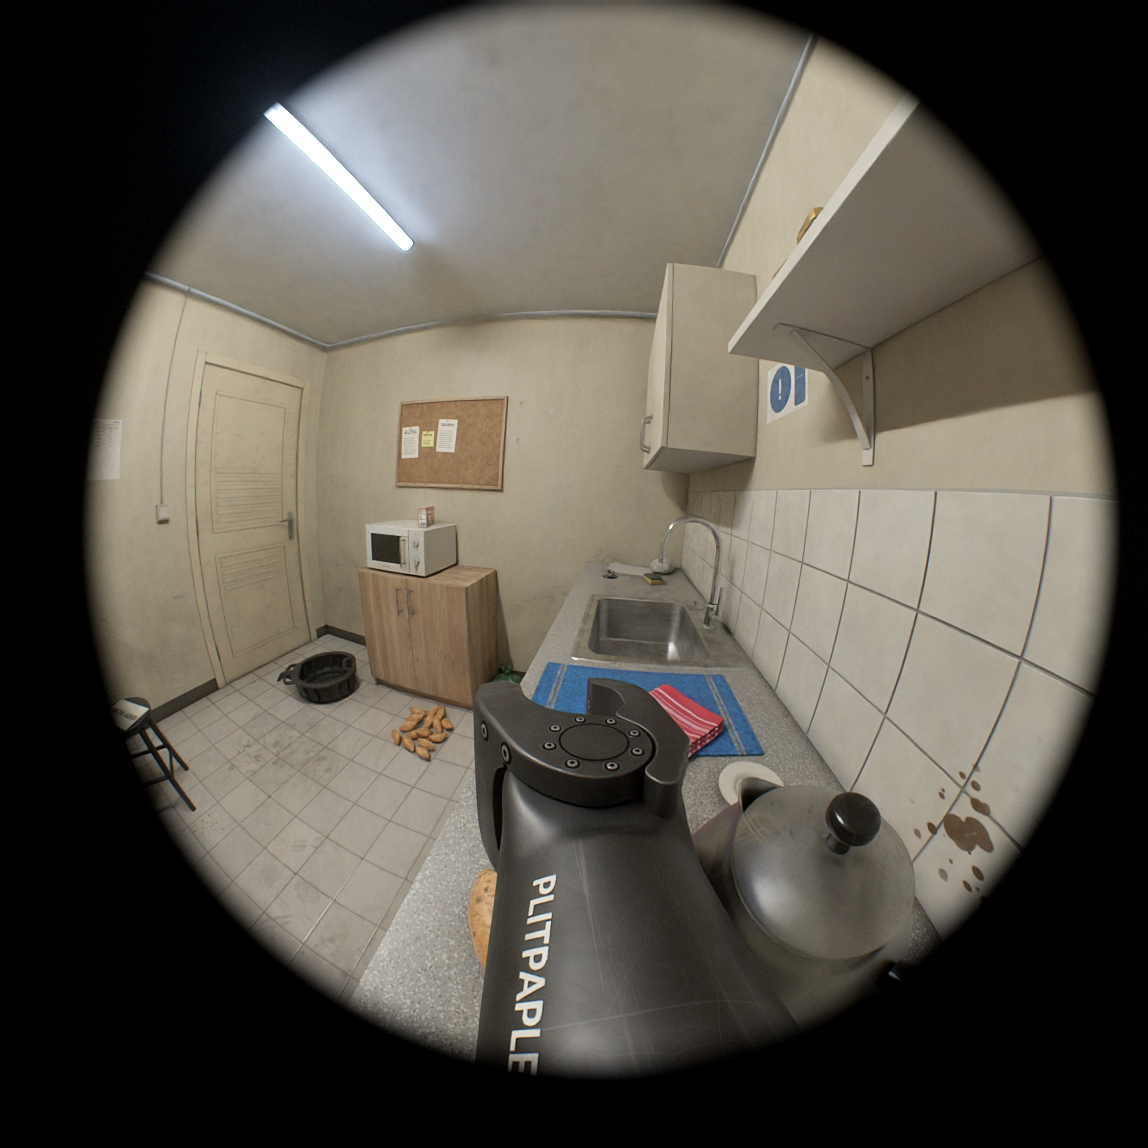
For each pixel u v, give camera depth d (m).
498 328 1.767
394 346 1.825
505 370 1.797
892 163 0.093
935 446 0.262
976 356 0.182
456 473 1.880
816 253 0.223
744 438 0.848
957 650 0.209
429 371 1.830
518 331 1.761
